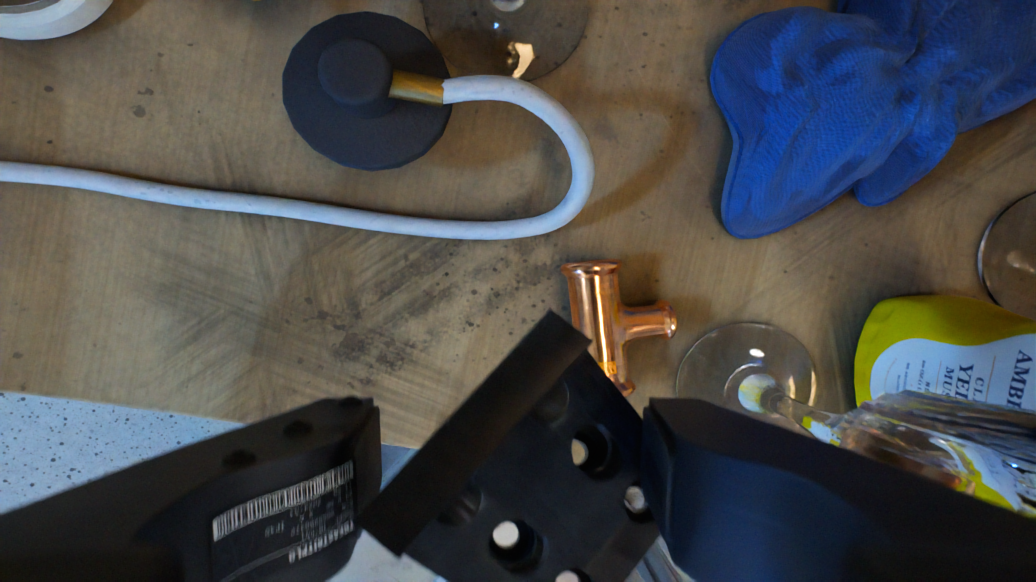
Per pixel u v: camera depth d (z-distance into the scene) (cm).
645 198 33.9
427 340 33.8
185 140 32.4
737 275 34.5
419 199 33.3
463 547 9.6
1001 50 29.5
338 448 9.2
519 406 9.1
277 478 8.5
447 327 33.8
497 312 33.9
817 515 7.7
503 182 33.5
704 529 9.0
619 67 33.4
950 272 35.1
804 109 29.0
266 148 32.7
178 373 33.2
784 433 9.4
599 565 11.5
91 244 32.5
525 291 33.9
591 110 33.5
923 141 30.0
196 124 32.4
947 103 29.8
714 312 34.5
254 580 8.5
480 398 9.1
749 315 34.7
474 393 9.1
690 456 9.1
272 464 8.4
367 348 33.6
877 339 33.1
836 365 35.1
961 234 35.0
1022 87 30.7
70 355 32.9
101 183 31.4
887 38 29.6
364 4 32.5
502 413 9.0
